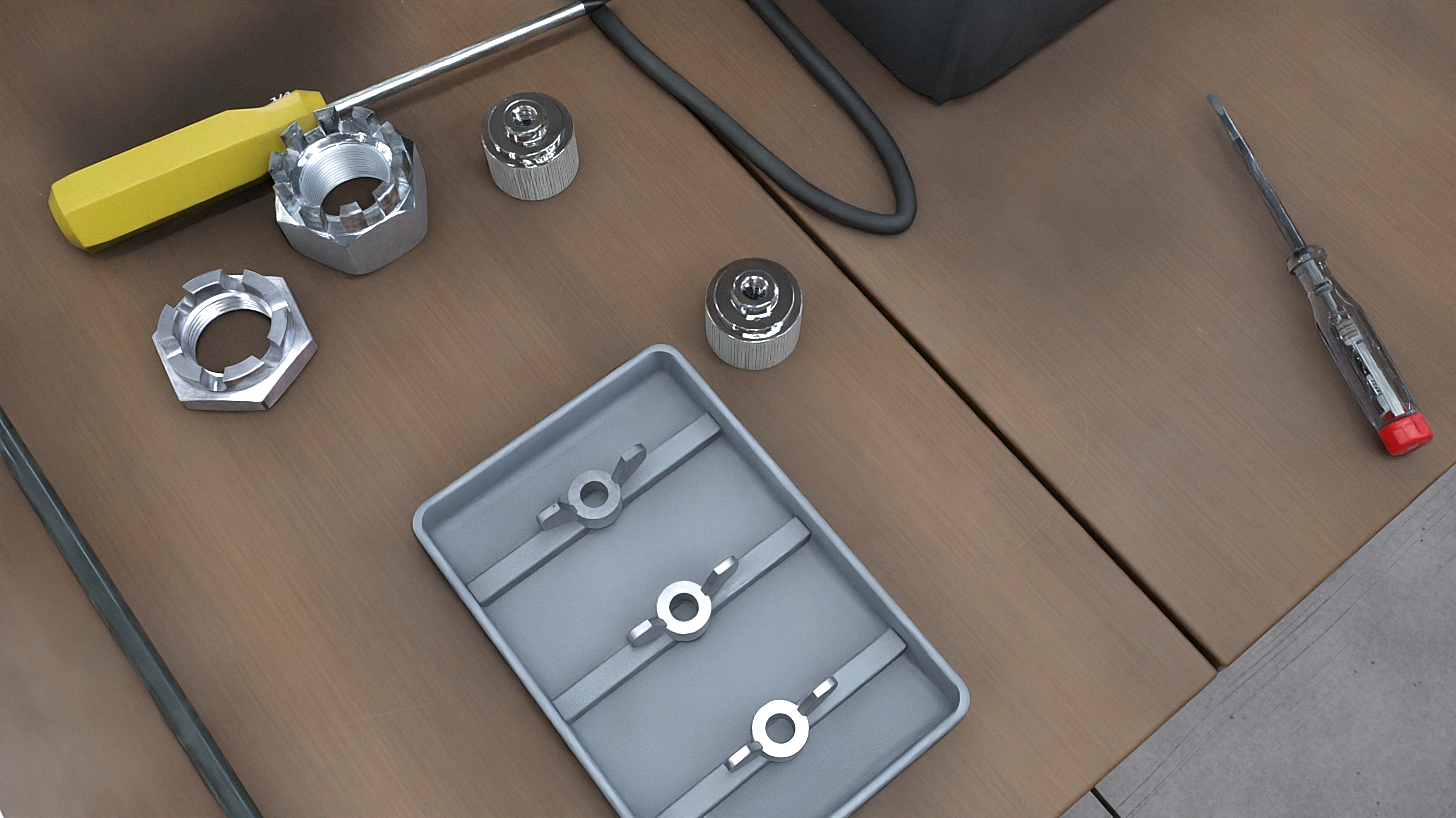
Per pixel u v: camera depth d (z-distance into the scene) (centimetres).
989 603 41.1
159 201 44.7
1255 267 45.9
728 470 42.4
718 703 39.5
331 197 46.8
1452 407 43.8
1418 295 45.5
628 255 45.9
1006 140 48.0
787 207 47.1
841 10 48.9
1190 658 40.4
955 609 41.0
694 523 41.7
